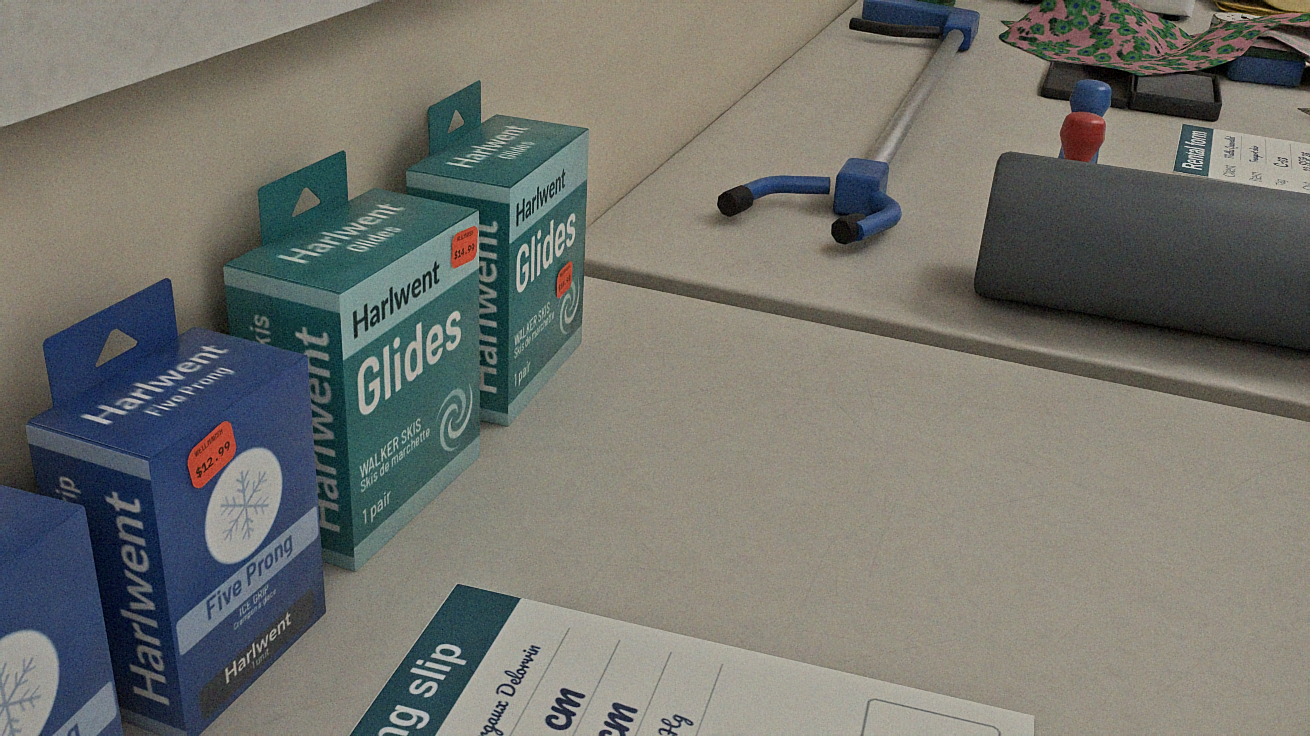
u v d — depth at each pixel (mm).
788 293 703
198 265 435
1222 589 482
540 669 418
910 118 955
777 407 588
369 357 436
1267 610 472
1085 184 663
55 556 310
